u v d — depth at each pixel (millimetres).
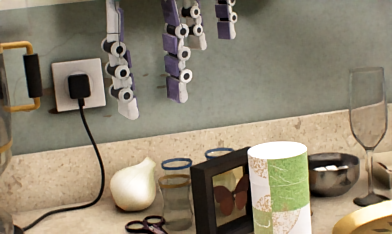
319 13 1310
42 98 1239
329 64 1334
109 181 1279
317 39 1319
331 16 1316
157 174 1295
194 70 1284
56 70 1223
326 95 1346
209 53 1283
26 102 1235
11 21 1202
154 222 1149
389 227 1030
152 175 1199
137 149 1278
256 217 929
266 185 901
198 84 1291
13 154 1248
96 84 1242
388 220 1056
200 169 996
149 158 1204
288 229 910
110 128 1274
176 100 750
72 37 1228
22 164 1241
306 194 918
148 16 1247
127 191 1168
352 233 1022
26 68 1028
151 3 1244
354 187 1223
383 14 1336
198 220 1025
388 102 1375
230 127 1305
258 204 919
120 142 1270
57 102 1235
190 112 1298
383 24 1340
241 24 1284
